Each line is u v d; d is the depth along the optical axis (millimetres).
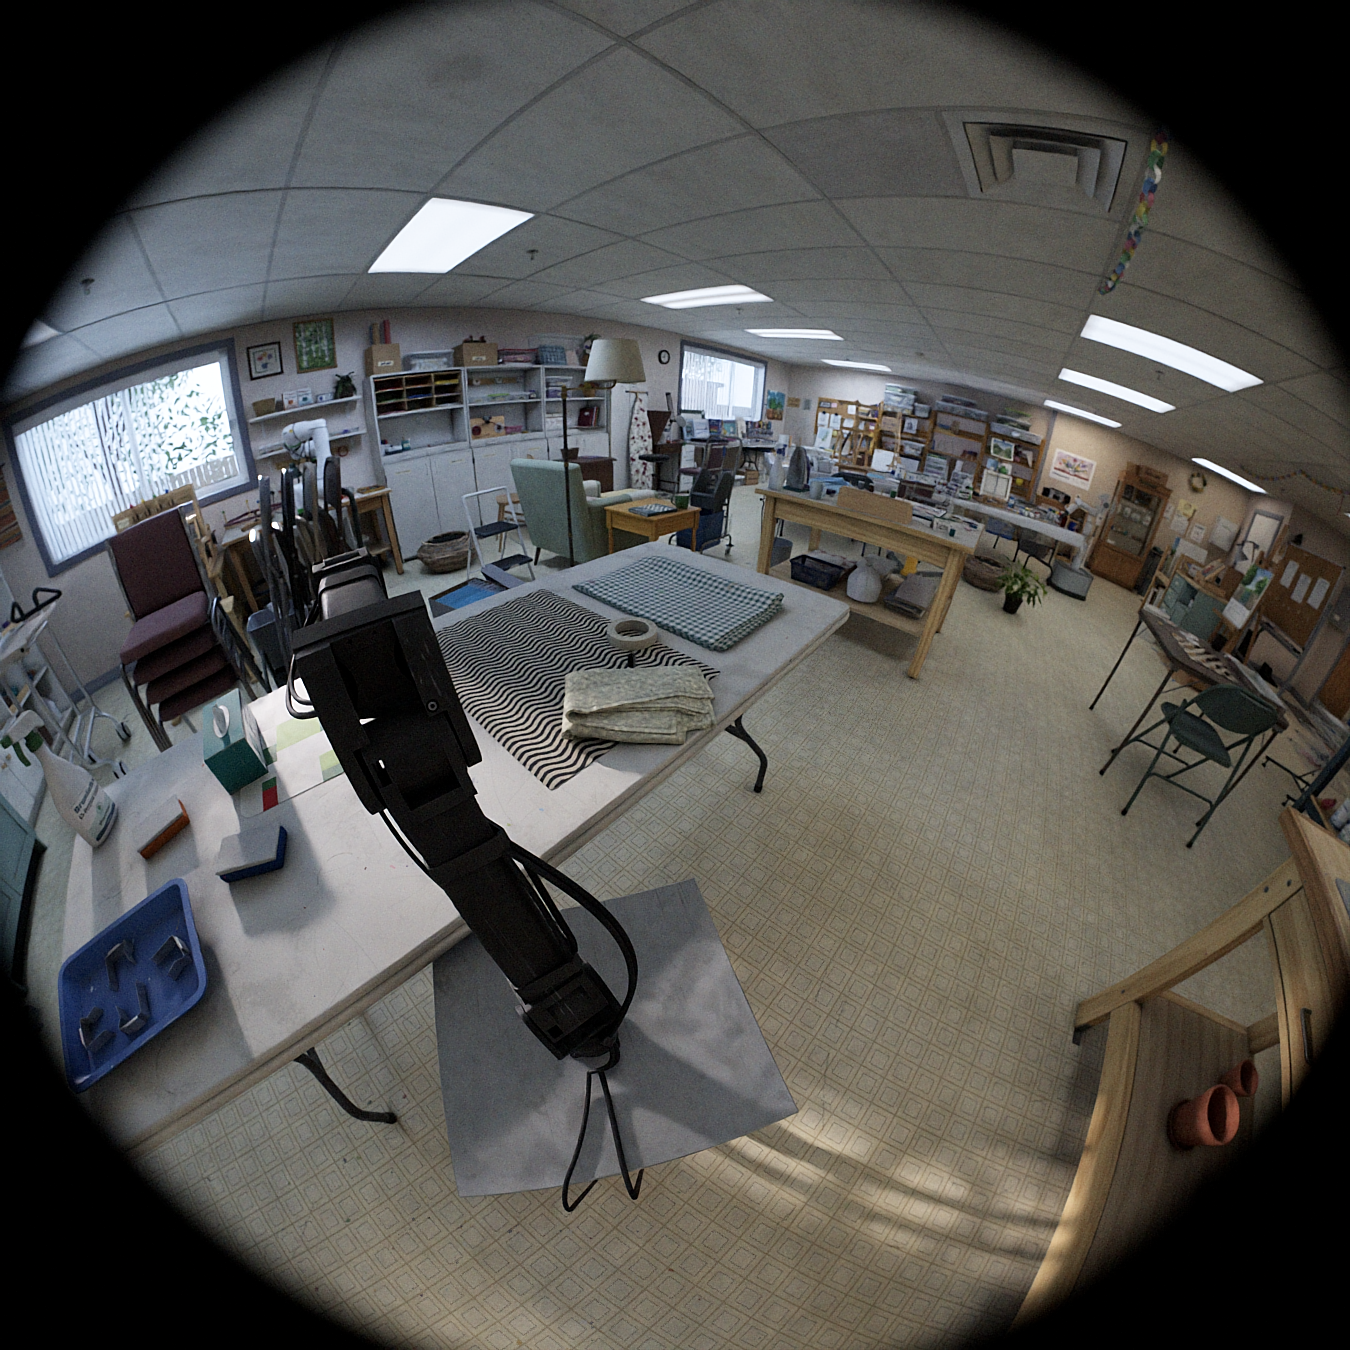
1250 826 1133
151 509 1410
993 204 794
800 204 1210
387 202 910
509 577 2203
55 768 253
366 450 2888
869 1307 254
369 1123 536
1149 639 3035
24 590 880
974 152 553
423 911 414
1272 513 2307
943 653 2444
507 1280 309
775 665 880
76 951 167
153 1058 153
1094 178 406
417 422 3111
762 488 2252
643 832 1363
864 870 1253
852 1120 651
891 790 1537
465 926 424
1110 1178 256
